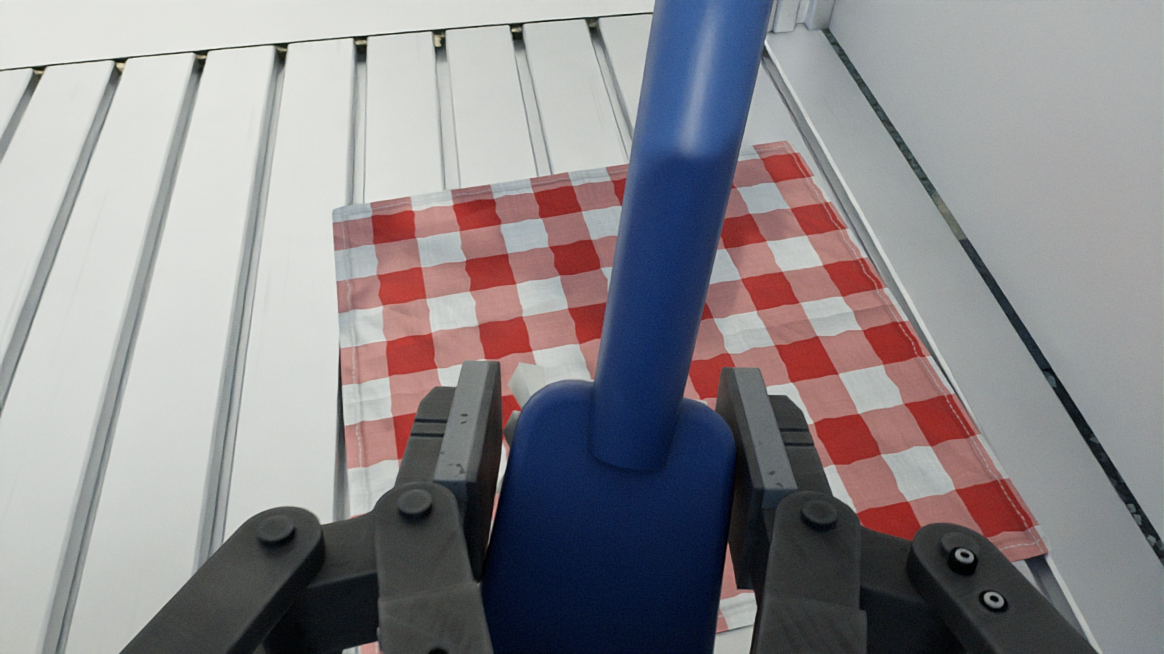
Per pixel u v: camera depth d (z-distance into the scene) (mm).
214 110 510
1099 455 1286
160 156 481
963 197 435
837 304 405
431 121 502
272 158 480
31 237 437
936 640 114
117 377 386
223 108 511
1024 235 389
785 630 95
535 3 566
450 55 549
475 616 96
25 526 328
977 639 102
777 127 498
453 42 559
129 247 432
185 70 539
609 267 420
